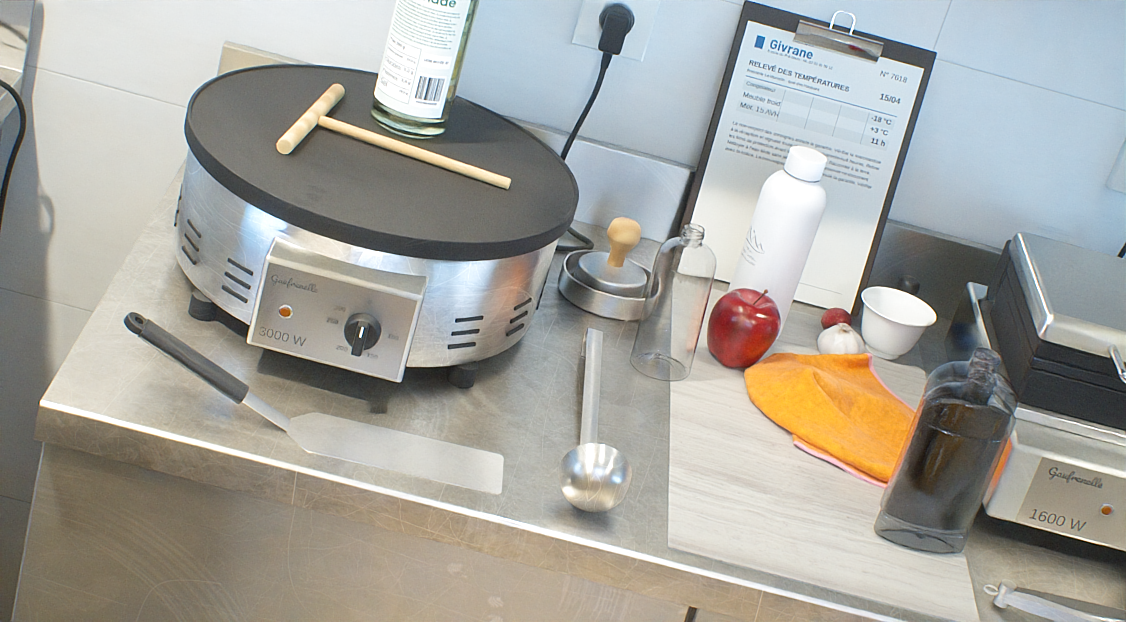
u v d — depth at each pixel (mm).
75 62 2437
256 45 2415
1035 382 2062
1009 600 1914
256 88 2126
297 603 1909
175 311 2012
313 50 2414
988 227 2465
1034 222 2459
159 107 2455
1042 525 2032
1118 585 2022
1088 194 2440
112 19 2411
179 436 1818
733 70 2370
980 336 2218
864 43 2355
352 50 2412
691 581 1852
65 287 2566
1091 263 2179
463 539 1845
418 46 2059
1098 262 2187
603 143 2426
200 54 2424
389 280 1909
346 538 1875
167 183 2498
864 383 2252
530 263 2017
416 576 1889
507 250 1959
